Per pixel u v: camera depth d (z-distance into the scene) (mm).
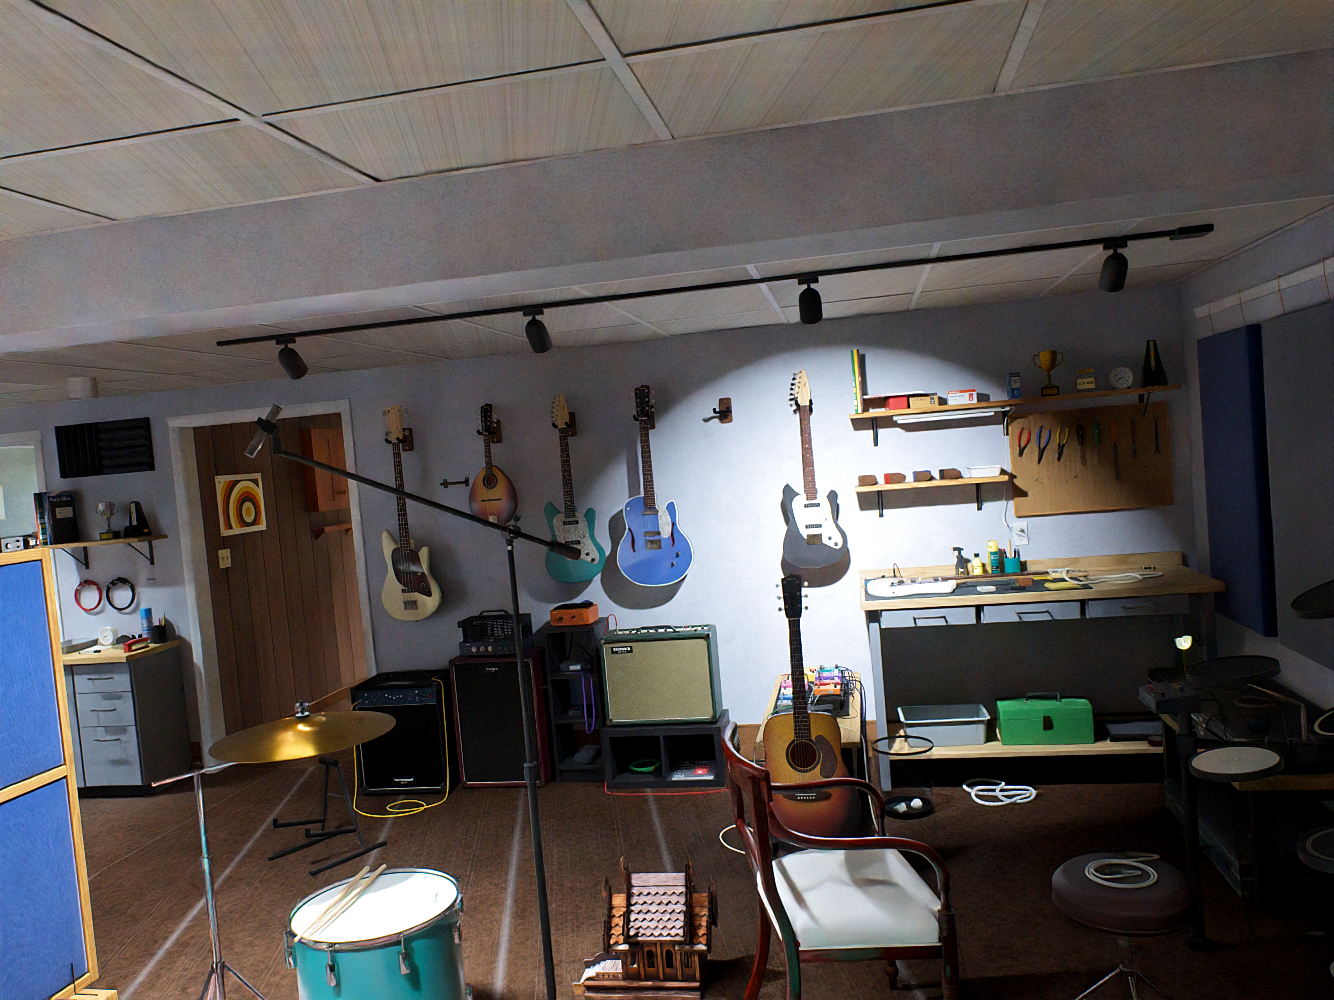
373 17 1331
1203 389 4497
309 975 2422
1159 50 1704
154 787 5706
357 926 2466
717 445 5337
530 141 1905
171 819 5232
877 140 1903
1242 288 4104
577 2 1332
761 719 5385
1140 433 4919
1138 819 4175
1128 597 4429
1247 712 3598
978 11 1477
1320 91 1759
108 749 5649
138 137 1695
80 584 6096
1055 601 4488
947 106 1876
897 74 1710
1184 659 4141
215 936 2903
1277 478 3768
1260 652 4207
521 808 4945
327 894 2671
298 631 7205
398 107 1668
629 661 5100
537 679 5218
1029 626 5098
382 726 2922
